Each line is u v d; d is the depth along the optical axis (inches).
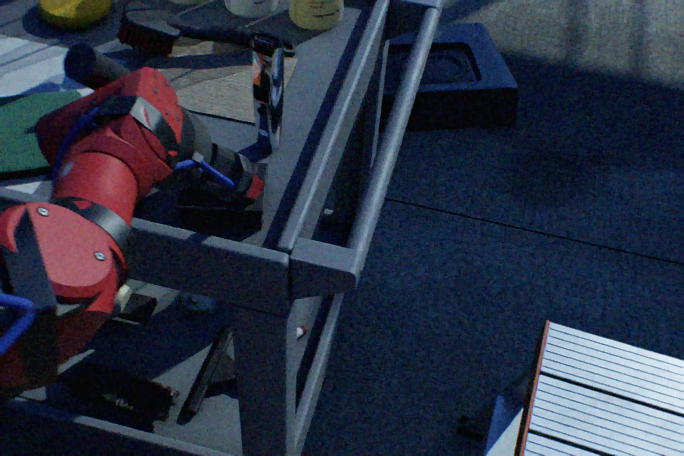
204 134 33.27
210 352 61.28
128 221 25.10
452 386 71.28
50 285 18.81
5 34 48.62
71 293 19.64
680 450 46.66
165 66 47.30
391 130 43.42
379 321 75.34
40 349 20.29
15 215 19.98
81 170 25.26
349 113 45.33
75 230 20.98
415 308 76.52
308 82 47.22
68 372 59.77
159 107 28.29
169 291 64.99
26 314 18.33
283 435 49.40
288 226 38.40
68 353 22.31
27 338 19.37
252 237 39.38
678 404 48.62
